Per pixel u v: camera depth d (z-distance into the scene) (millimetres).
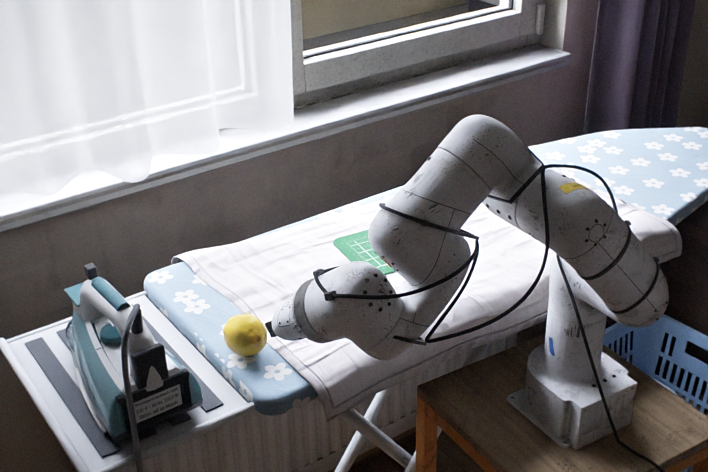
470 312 1269
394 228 996
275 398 1124
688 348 2428
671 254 1482
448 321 1251
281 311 1079
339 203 1904
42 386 1174
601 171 1669
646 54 2033
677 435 1294
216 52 1516
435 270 1011
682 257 2353
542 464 1248
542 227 1015
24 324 1581
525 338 2499
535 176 1035
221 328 1253
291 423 1938
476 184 1004
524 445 1281
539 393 1293
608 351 1468
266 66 1513
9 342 1259
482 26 2014
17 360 1210
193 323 1265
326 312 1003
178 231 1695
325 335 1034
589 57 2195
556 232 1002
